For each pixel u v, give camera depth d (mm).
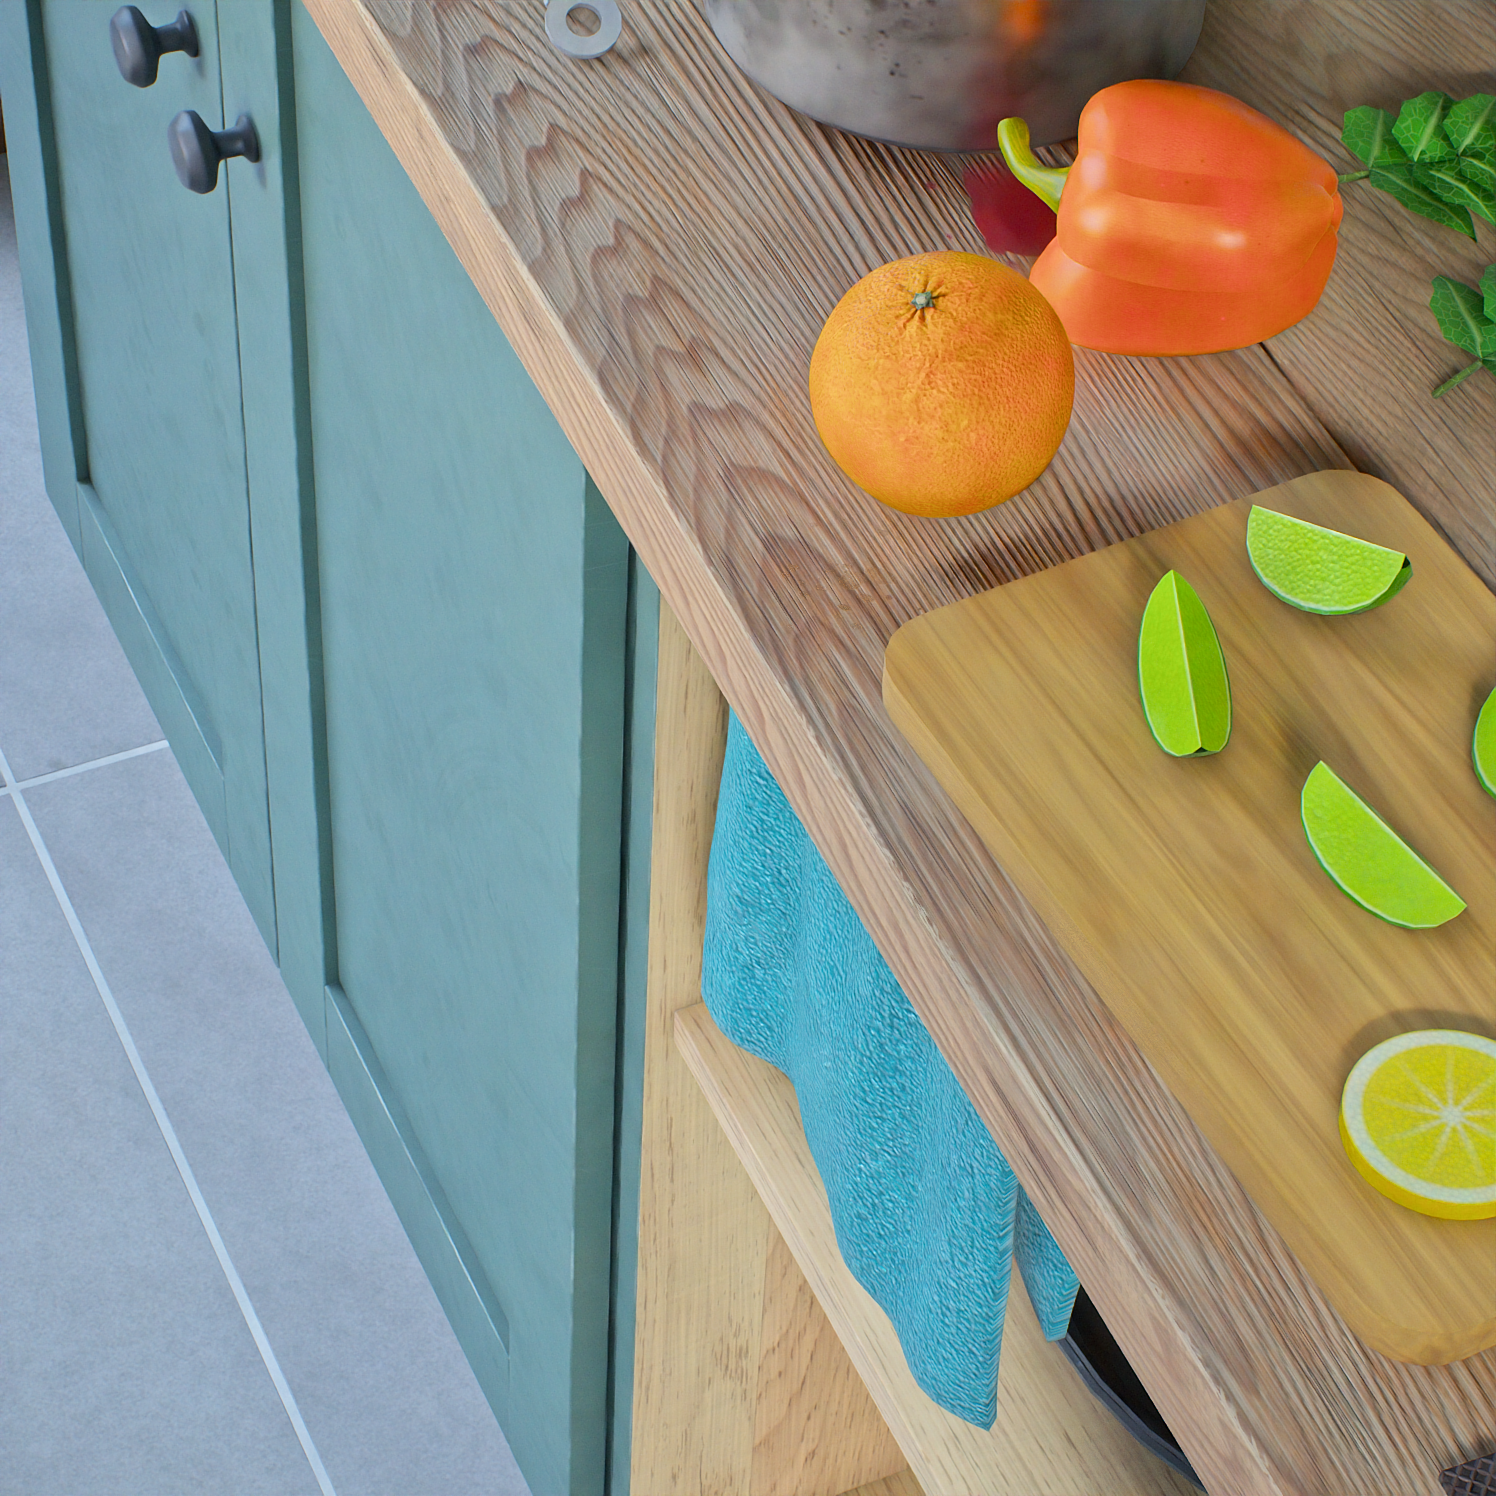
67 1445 2075
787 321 1298
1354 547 1187
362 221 1629
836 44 1326
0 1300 2131
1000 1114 1126
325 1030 2092
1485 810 1153
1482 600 1208
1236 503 1231
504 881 1715
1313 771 1124
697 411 1269
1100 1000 1121
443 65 1376
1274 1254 1068
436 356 1587
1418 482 1260
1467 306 1305
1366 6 1416
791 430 1265
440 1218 1973
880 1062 1356
